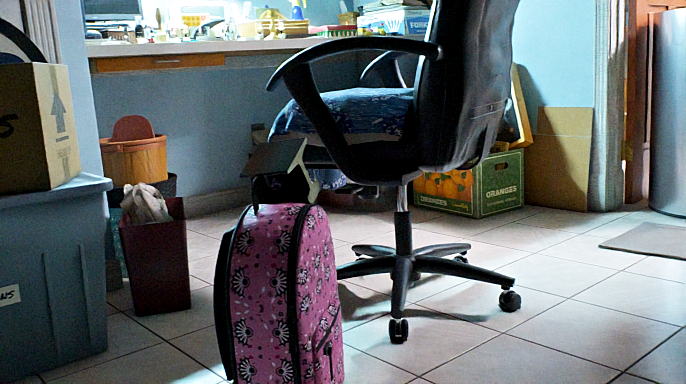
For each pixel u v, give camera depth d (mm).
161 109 3002
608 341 1504
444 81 1436
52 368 1552
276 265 1083
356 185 1637
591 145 2711
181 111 3069
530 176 2912
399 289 1623
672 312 1642
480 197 2707
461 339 1571
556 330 1585
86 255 1554
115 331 1766
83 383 1469
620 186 2754
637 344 1478
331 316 1245
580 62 2683
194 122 3120
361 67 3729
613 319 1625
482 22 1460
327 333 1194
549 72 2803
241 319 1093
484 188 2713
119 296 2053
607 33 2558
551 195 2834
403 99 1546
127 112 2898
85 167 2018
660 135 2565
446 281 1991
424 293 1900
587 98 2688
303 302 1087
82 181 1583
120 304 1978
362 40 1444
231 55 3025
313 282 1137
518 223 2624
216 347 1619
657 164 2603
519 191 2844
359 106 1582
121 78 2863
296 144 1225
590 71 2656
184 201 3118
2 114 1409
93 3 2605
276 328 1082
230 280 1096
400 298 1586
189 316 1841
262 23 2728
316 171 1920
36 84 1411
